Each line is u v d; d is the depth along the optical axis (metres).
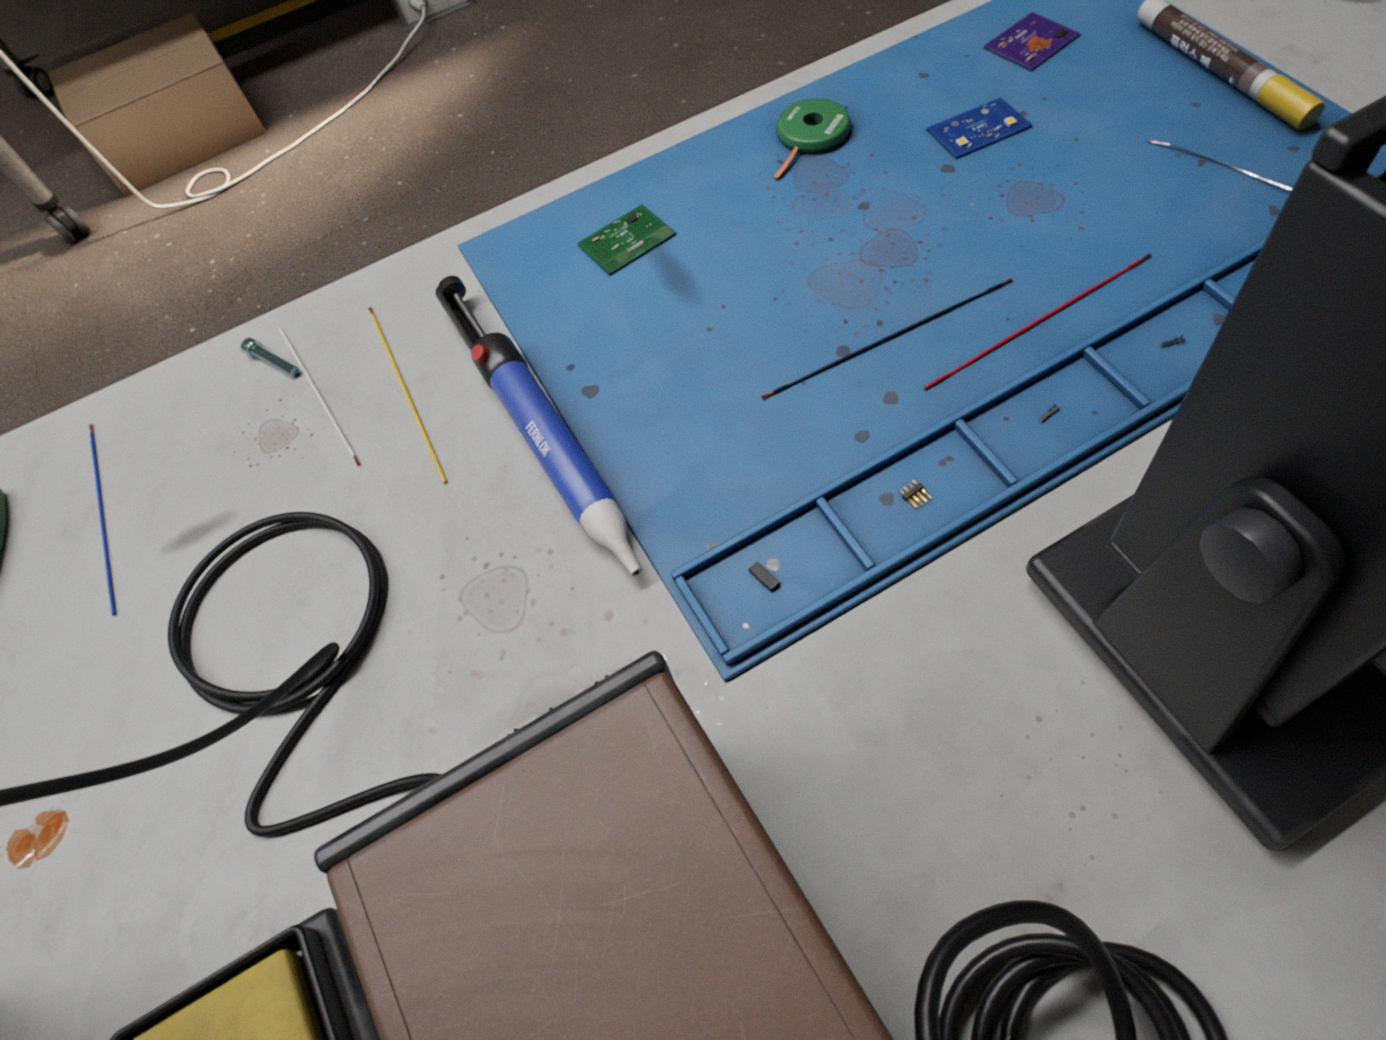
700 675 0.370
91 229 1.777
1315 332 0.208
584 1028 0.224
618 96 1.818
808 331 0.453
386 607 0.401
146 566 0.425
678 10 1.952
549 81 1.868
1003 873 0.320
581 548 0.406
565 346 0.464
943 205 0.488
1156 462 0.282
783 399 0.433
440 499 0.427
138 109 1.723
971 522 0.387
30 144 1.948
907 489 0.399
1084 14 0.562
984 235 0.474
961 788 0.336
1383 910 0.302
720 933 0.232
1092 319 0.438
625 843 0.246
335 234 1.692
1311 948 0.298
